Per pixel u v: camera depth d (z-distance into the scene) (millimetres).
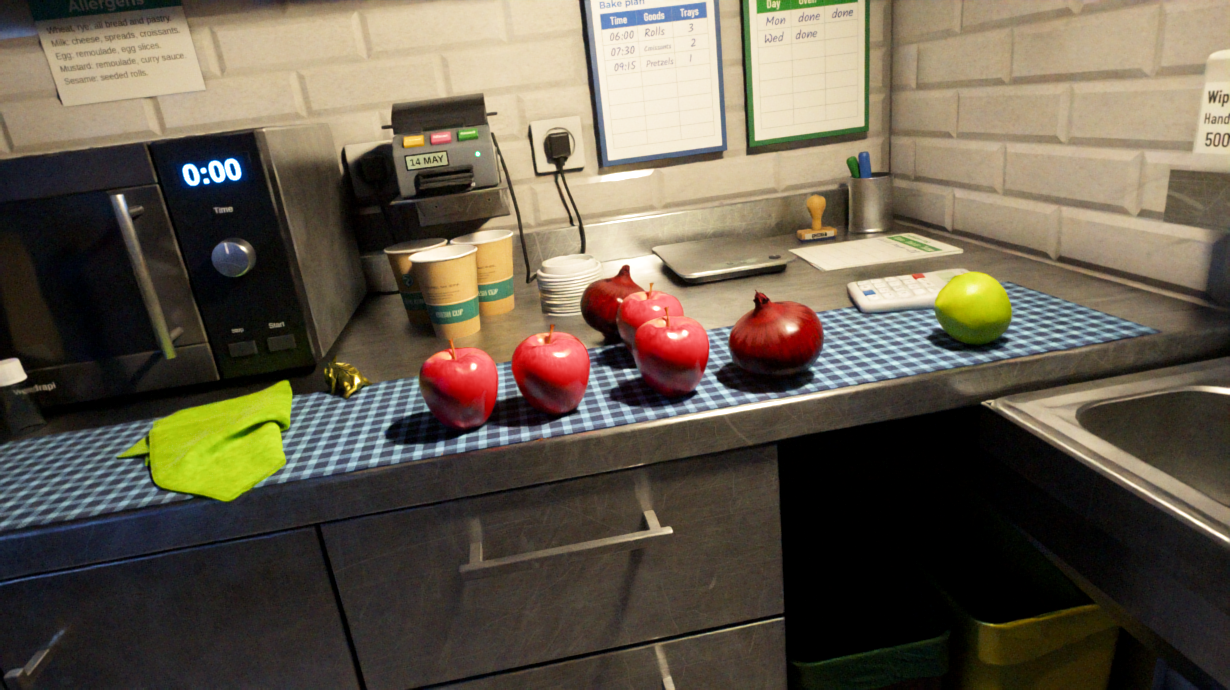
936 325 770
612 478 642
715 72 1190
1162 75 753
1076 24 848
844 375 674
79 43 1066
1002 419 628
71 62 1072
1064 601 970
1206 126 632
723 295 980
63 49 1065
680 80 1186
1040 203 953
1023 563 1040
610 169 1239
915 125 1199
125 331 817
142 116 1109
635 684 719
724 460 653
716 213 1271
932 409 663
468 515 633
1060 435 577
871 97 1265
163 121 1116
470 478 618
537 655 690
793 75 1210
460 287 916
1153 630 504
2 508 619
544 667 696
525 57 1161
